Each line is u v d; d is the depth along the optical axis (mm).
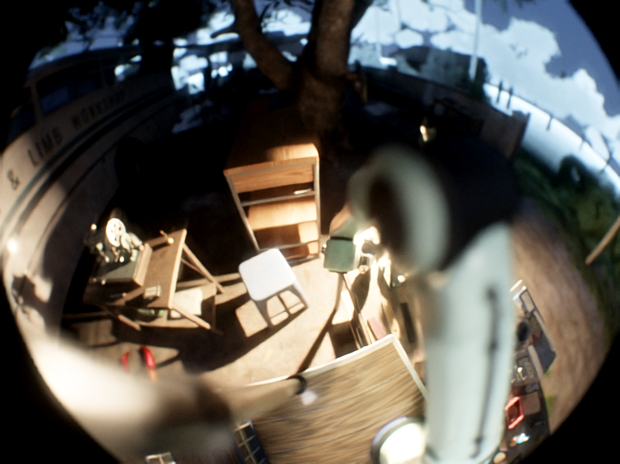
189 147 3671
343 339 1189
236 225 1992
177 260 830
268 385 154
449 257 88
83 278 1231
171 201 2327
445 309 96
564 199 2163
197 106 7394
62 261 733
